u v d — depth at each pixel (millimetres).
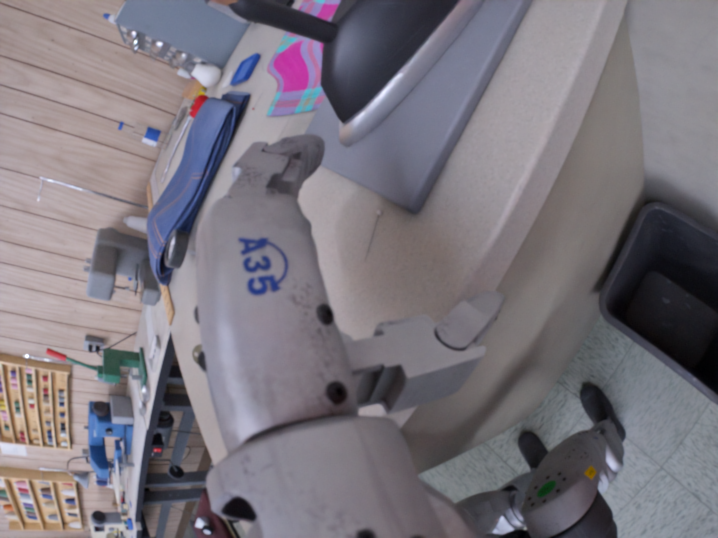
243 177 123
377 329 124
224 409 78
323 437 67
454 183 201
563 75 155
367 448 68
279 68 376
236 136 494
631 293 712
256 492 59
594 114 247
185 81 1083
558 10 157
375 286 231
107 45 818
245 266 87
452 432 438
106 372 1063
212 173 510
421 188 206
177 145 884
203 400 398
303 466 61
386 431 75
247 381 76
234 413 75
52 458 1402
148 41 665
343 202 271
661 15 193
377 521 55
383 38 195
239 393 76
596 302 663
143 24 551
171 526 2458
